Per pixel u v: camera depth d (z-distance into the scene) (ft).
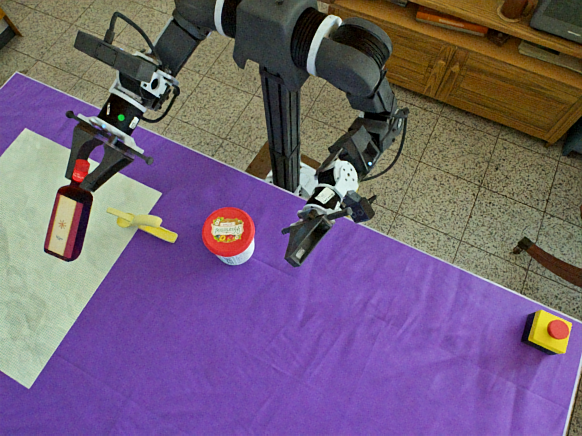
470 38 5.737
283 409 2.793
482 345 2.933
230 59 7.319
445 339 2.953
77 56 7.414
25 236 3.312
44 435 2.748
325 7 7.784
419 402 2.796
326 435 2.727
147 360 2.930
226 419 2.774
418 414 2.767
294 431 2.740
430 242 5.933
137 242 3.278
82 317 3.054
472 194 6.218
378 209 6.146
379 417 2.764
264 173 4.643
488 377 2.849
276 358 2.922
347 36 2.166
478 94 6.183
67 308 3.081
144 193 3.445
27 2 7.992
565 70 5.497
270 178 4.539
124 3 7.921
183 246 3.259
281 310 3.053
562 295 5.604
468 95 6.287
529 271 5.743
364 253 3.214
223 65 7.268
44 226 3.343
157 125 6.794
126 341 2.983
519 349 2.917
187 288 3.128
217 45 7.453
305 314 3.039
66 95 3.862
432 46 5.833
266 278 3.149
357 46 2.148
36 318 3.055
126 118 2.058
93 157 3.591
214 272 3.173
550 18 4.788
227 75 7.178
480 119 6.743
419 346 2.938
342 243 3.248
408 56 6.187
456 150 6.520
